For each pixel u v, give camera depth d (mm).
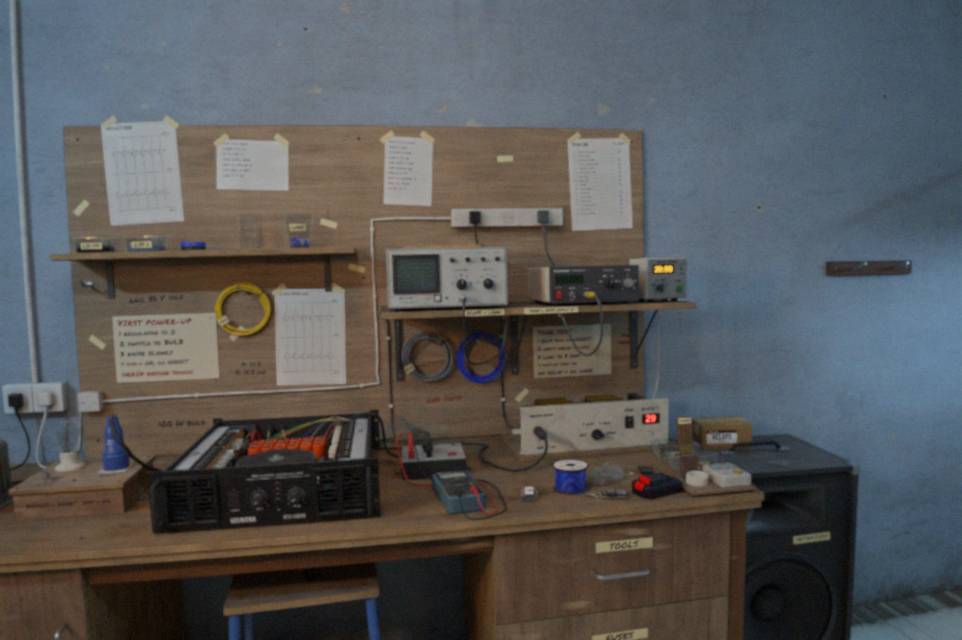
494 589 1530
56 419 1983
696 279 2322
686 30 2245
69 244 1952
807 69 2338
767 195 2346
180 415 2031
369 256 2097
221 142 1990
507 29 2136
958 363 2553
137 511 1540
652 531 1570
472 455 1978
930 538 2596
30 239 1931
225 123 2006
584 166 2198
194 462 1516
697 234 2309
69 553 1304
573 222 2206
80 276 1948
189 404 2033
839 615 2025
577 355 2242
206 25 1973
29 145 1910
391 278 1720
